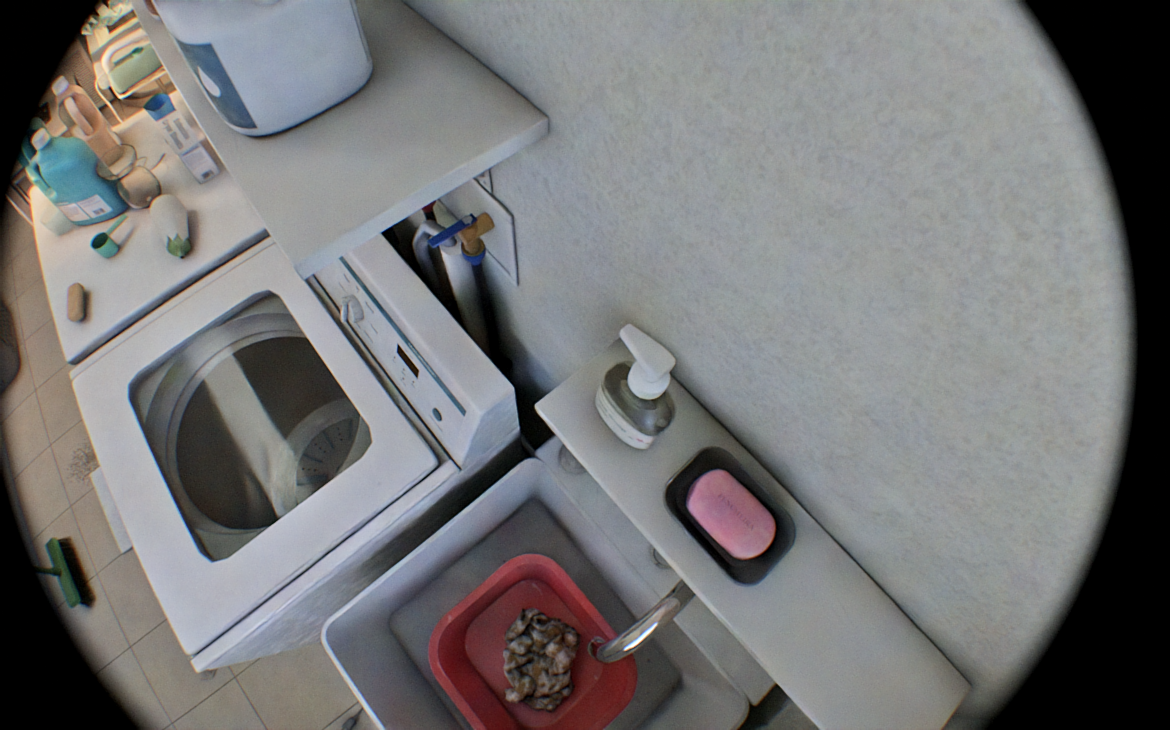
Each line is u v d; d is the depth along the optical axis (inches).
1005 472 10.61
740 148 11.64
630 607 42.43
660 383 16.00
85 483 65.34
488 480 43.58
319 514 32.17
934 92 7.53
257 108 15.09
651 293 18.94
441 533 34.16
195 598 29.32
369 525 32.34
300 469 56.95
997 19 6.01
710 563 18.37
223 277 39.67
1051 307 7.84
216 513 41.79
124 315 38.31
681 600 20.27
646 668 41.22
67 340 37.06
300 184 15.40
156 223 39.72
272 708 55.33
